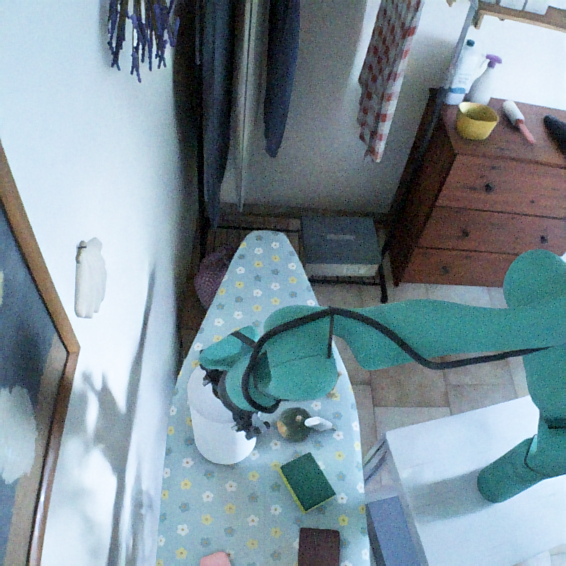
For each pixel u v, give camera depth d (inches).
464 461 43.77
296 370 20.36
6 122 16.98
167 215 59.29
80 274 26.65
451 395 83.09
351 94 80.83
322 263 89.09
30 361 19.96
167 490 36.94
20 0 16.38
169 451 38.85
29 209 19.94
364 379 83.38
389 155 91.22
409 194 89.23
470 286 98.01
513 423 46.49
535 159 70.41
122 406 39.47
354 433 41.44
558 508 41.47
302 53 74.78
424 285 96.88
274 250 52.39
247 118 58.45
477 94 75.30
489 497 41.09
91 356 30.40
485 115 71.82
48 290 20.93
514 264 23.88
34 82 18.97
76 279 26.63
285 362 20.71
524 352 23.14
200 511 36.20
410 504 41.00
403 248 91.41
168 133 55.41
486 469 41.68
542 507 41.48
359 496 38.23
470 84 78.86
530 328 21.47
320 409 42.37
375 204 101.28
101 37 27.16
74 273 26.51
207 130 61.39
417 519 40.24
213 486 37.49
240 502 36.96
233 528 35.70
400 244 93.30
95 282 27.62
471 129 69.44
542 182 73.28
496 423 46.36
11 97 17.09
